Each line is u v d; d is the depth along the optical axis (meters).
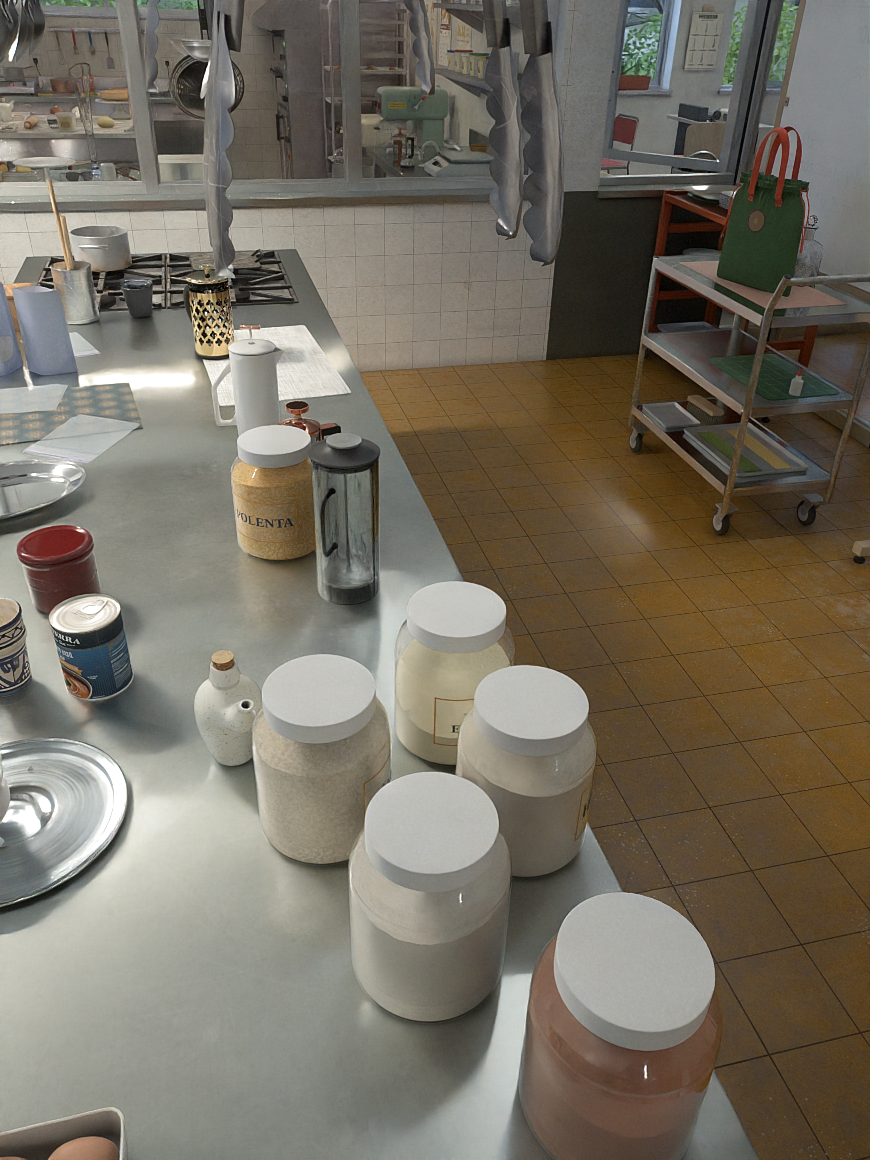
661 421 3.829
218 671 1.047
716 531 3.461
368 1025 0.839
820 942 1.967
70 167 8.435
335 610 1.402
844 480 3.891
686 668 2.765
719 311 5.225
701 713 2.590
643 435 4.027
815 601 3.093
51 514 1.639
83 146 5.969
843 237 3.362
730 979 1.887
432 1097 0.786
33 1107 0.773
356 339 4.794
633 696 2.647
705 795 2.322
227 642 1.327
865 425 4.213
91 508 1.661
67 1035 0.826
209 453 1.872
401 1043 0.825
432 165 4.928
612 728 2.528
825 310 3.063
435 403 4.537
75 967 0.883
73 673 1.191
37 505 1.612
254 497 1.456
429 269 4.693
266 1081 0.794
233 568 1.499
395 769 1.116
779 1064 1.741
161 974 0.878
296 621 1.375
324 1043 0.824
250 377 1.845
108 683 1.207
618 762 2.415
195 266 3.076
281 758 0.934
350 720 0.909
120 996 0.858
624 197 4.725
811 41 3.421
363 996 0.863
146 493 1.716
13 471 1.750
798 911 2.033
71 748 1.125
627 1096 0.660
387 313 4.761
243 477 1.476
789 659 2.815
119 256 3.006
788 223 3.083
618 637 2.892
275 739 0.957
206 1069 0.802
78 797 1.058
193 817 1.044
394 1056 0.815
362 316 4.738
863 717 2.593
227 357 2.352
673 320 5.184
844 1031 1.800
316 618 1.383
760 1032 1.793
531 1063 0.731
